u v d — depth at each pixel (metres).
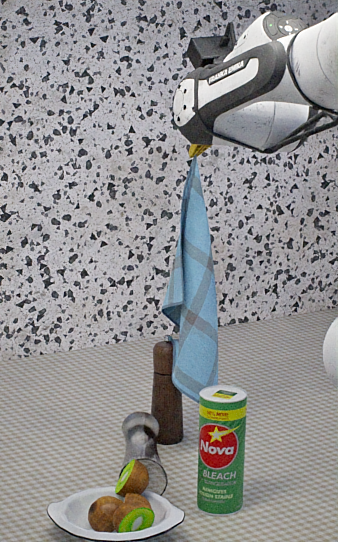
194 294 2.011
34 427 2.172
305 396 2.338
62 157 2.467
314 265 2.830
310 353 2.576
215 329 2.042
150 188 2.580
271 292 2.788
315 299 2.853
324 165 2.781
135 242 2.591
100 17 2.438
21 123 2.409
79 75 2.445
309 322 2.779
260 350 2.591
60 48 2.412
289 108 1.667
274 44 1.504
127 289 2.607
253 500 1.905
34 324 2.520
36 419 2.208
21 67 2.382
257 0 2.602
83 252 2.537
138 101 2.521
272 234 2.754
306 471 2.010
